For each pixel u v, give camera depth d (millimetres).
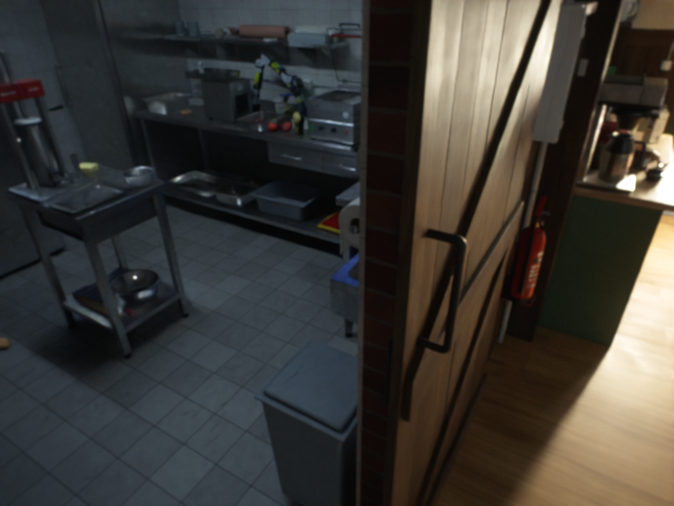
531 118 1464
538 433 2116
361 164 866
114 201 2245
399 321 841
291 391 1570
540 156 2078
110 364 2540
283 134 3226
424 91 628
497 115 1039
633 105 2083
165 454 2045
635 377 2408
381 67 762
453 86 725
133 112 3870
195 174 4444
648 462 1982
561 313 2672
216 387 2384
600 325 2582
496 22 847
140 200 2345
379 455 1254
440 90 678
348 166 2990
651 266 3344
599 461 1989
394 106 780
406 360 901
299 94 3561
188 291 3142
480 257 1313
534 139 1797
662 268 3319
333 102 2879
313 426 1472
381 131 814
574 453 2024
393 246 913
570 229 2432
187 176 4391
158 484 1922
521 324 2626
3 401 2321
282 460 1728
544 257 2378
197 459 2022
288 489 1826
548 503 1831
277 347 2643
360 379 1151
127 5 3592
